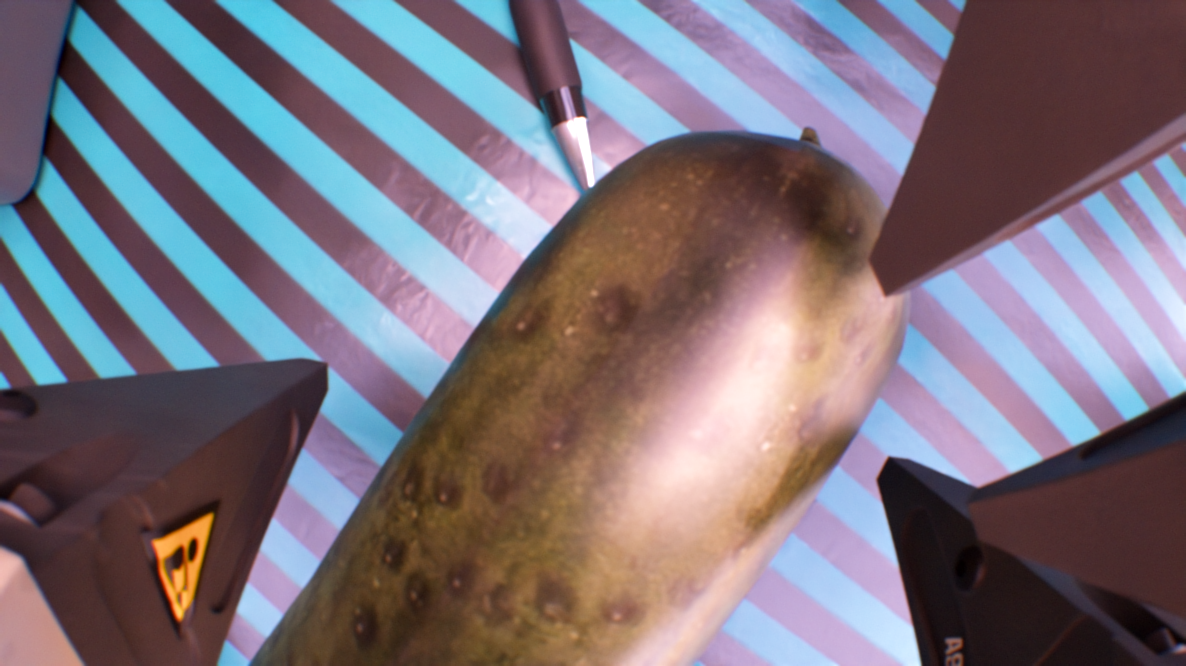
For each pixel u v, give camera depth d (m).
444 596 0.076
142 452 0.051
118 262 0.153
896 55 0.169
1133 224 0.172
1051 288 0.168
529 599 0.074
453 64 0.161
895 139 0.168
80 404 0.056
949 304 0.166
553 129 0.154
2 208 0.151
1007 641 0.062
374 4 0.161
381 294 0.157
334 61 0.160
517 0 0.152
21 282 0.150
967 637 0.071
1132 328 0.170
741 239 0.080
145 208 0.154
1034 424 0.166
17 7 0.123
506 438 0.080
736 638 0.158
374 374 0.156
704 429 0.077
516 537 0.076
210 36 0.158
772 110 0.166
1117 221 0.172
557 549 0.075
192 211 0.155
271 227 0.156
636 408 0.077
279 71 0.159
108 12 0.156
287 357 0.155
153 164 0.155
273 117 0.158
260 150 0.157
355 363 0.156
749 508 0.077
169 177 0.155
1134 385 0.169
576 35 0.164
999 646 0.063
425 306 0.158
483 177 0.160
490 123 0.161
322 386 0.093
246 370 0.082
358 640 0.077
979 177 0.052
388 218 0.158
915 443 0.163
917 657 0.160
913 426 0.163
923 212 0.058
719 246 0.080
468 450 0.081
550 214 0.161
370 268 0.158
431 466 0.083
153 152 0.155
